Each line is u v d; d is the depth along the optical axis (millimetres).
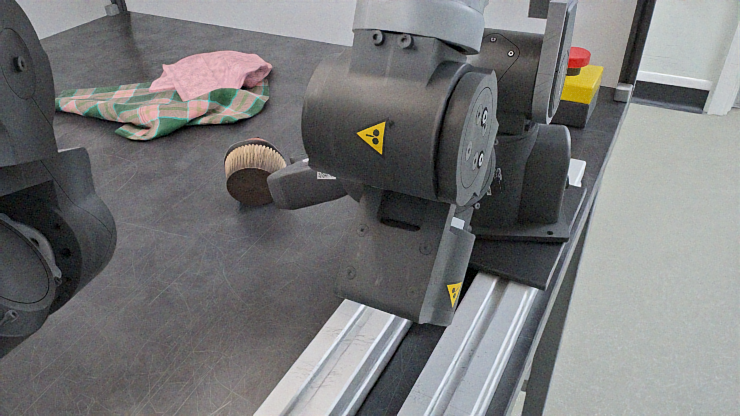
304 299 460
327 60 239
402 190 233
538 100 366
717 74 2306
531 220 446
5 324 197
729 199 1894
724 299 1530
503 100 379
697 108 2404
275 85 813
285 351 417
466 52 240
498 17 783
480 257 423
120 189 607
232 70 785
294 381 347
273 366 406
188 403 384
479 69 229
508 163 408
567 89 653
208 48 951
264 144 551
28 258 224
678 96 2420
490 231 440
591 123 680
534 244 433
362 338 372
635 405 1280
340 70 227
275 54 914
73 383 402
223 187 601
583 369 1366
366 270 273
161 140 693
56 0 1038
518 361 401
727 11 2171
